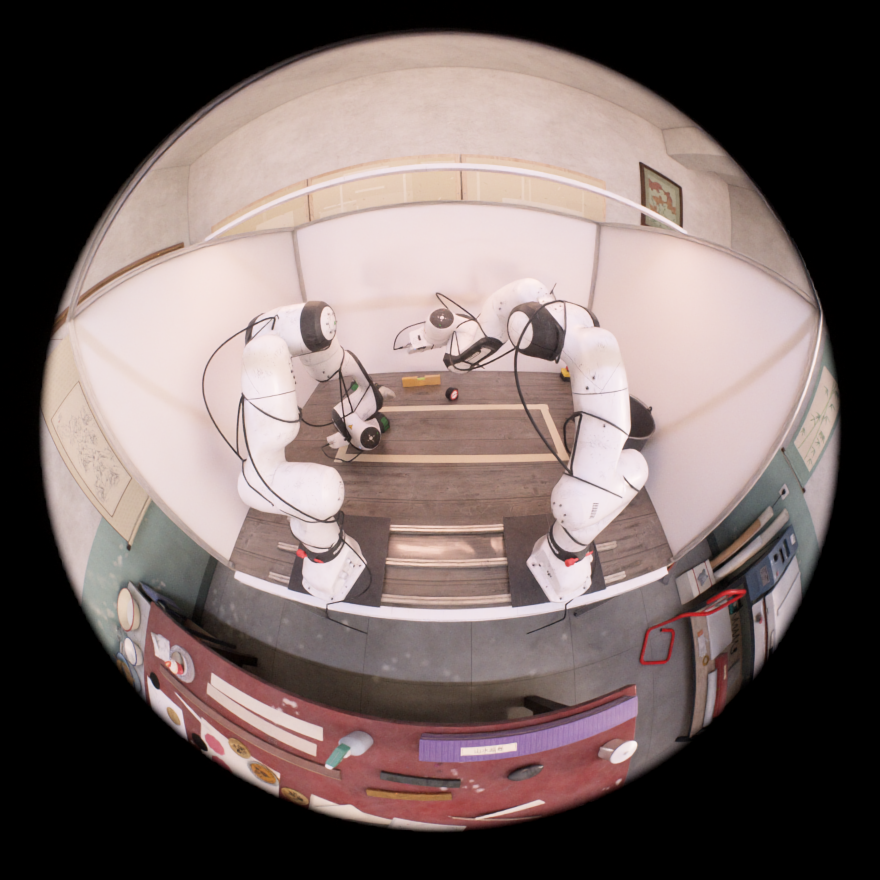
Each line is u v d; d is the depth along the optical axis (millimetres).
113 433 230
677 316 576
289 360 416
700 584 909
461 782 174
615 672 789
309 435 1141
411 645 1129
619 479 400
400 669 1007
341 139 659
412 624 1232
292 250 989
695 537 498
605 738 203
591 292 1134
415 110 557
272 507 428
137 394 322
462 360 733
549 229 955
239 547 691
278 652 968
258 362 360
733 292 284
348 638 1135
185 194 527
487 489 901
